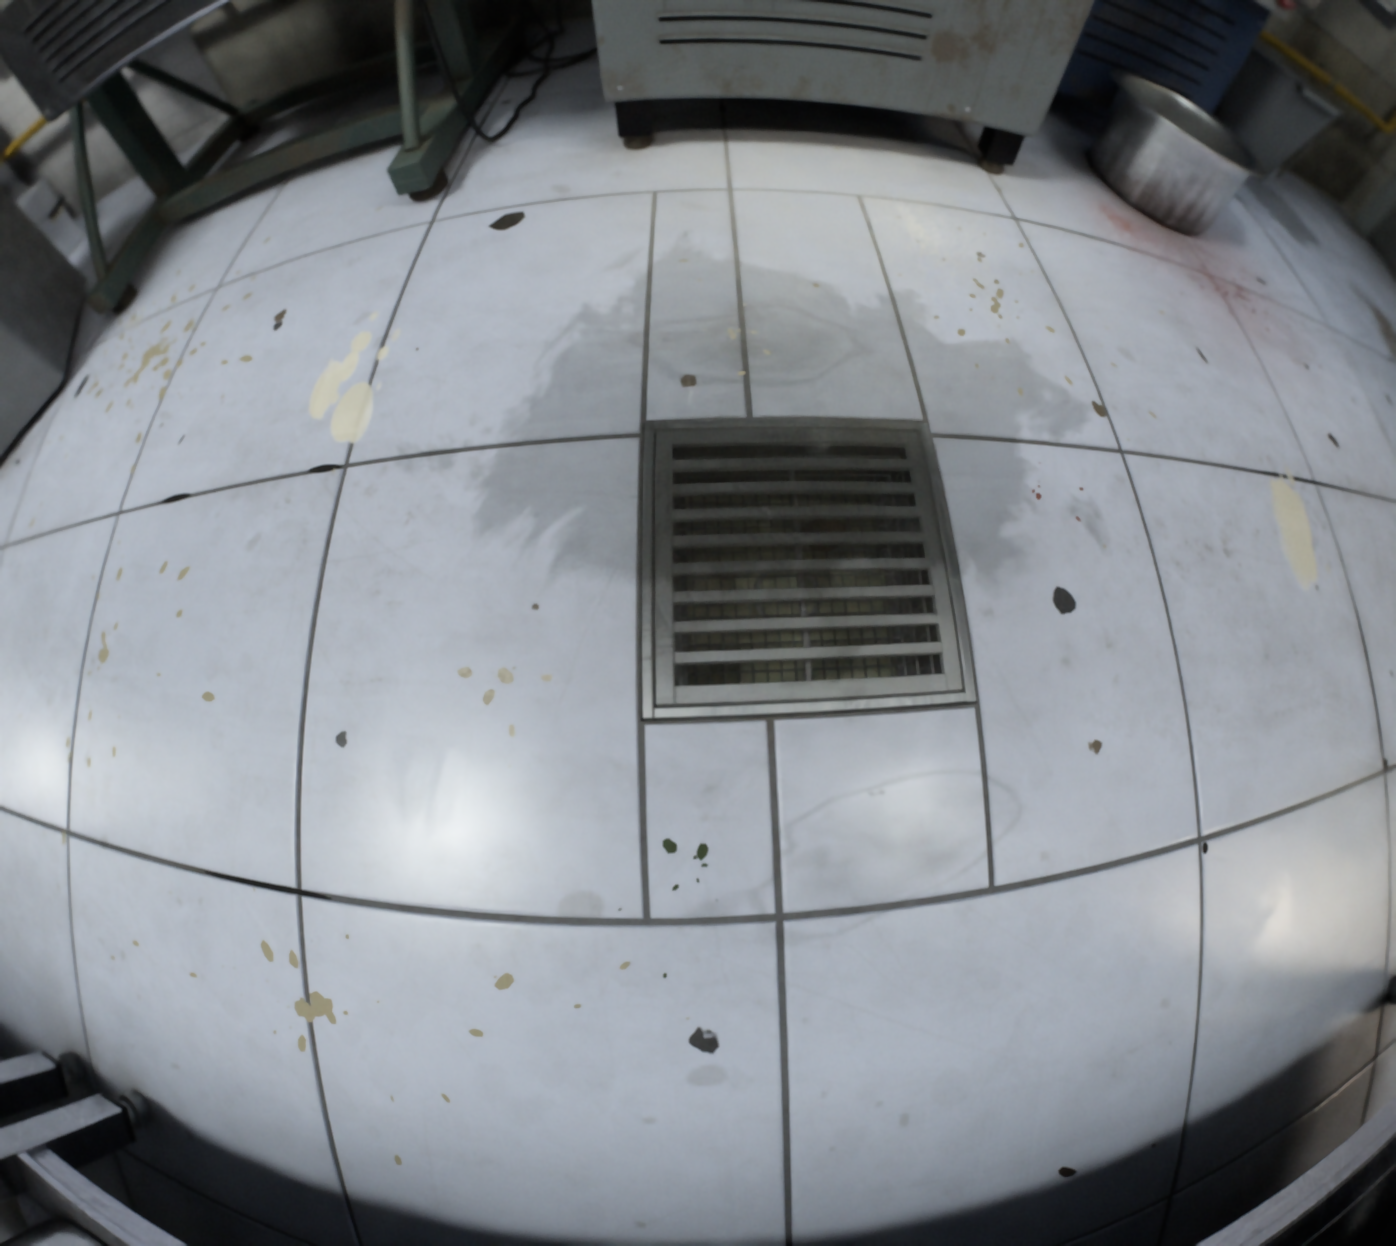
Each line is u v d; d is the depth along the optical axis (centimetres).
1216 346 47.3
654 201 49.1
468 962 30.2
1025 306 46.2
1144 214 54.6
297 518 38.3
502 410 41.0
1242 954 29.9
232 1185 22.1
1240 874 31.8
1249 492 41.6
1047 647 36.7
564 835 32.7
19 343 33.8
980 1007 29.9
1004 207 51.3
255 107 56.3
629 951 30.9
